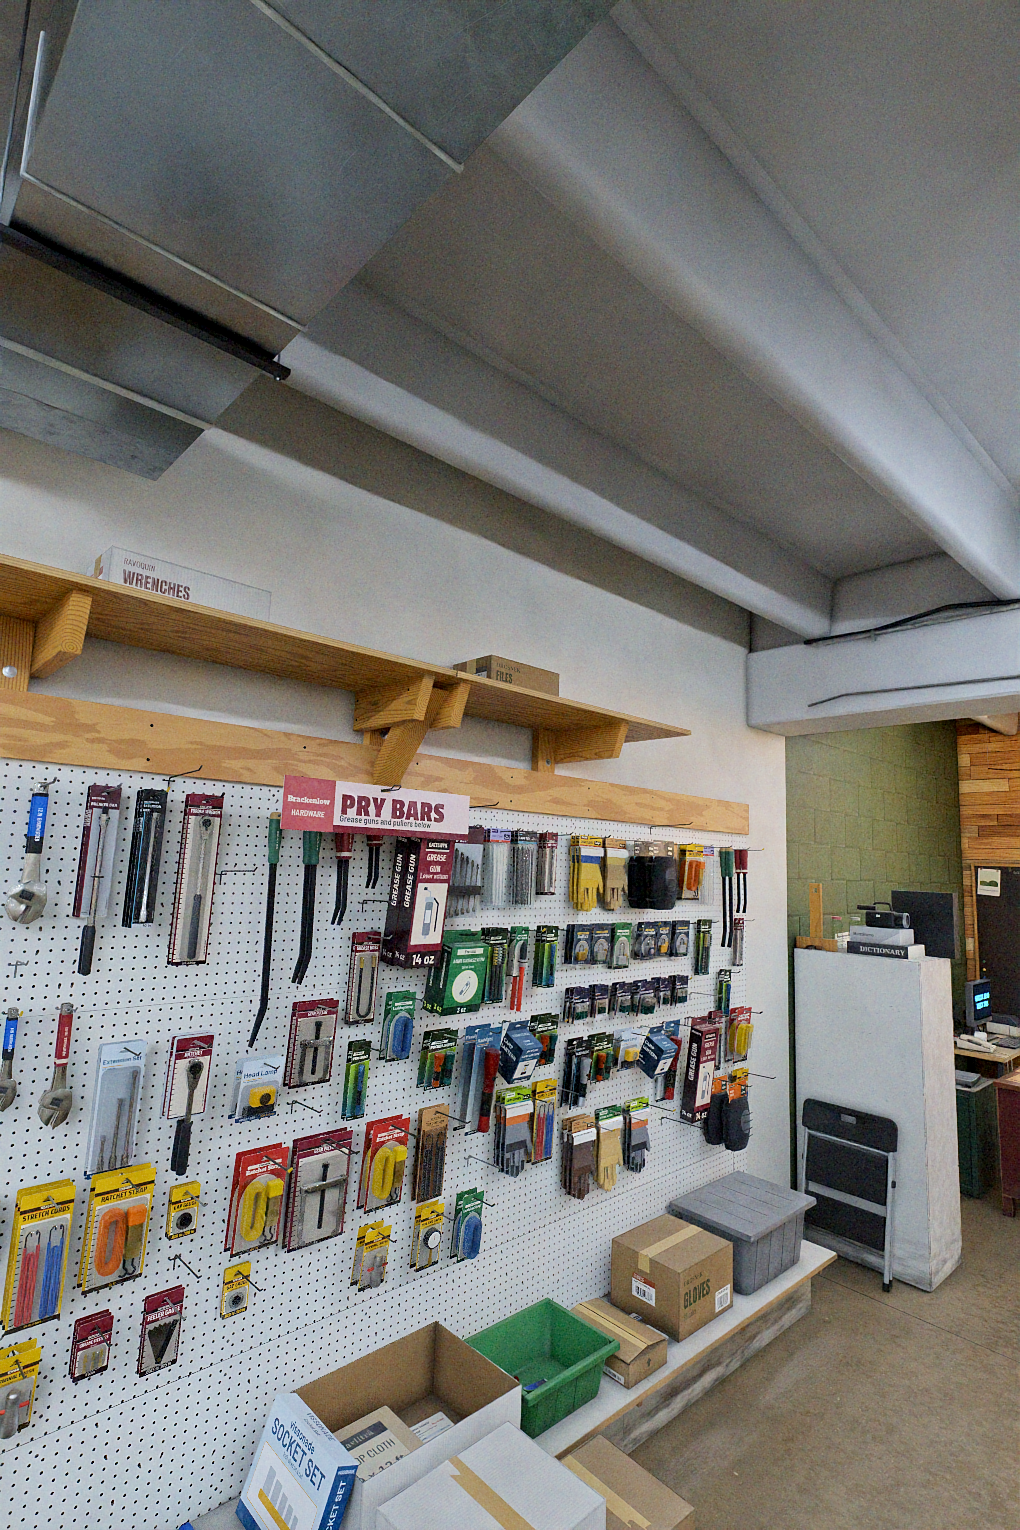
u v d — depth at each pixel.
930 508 2.365
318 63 0.832
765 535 3.230
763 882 3.914
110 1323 1.665
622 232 1.372
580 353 2.143
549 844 2.699
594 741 2.726
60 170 0.976
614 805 3.030
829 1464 2.388
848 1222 3.582
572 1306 2.693
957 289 1.860
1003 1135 4.268
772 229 1.664
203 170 0.968
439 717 2.206
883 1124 3.595
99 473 1.875
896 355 2.091
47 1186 1.624
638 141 1.351
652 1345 2.408
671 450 2.621
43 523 1.783
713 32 1.311
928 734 5.744
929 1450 2.463
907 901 3.982
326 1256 2.126
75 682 1.804
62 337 1.295
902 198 1.617
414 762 2.376
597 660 3.134
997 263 1.777
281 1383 1.964
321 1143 2.023
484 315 2.009
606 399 2.349
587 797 2.922
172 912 1.850
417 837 2.135
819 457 2.629
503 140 1.206
